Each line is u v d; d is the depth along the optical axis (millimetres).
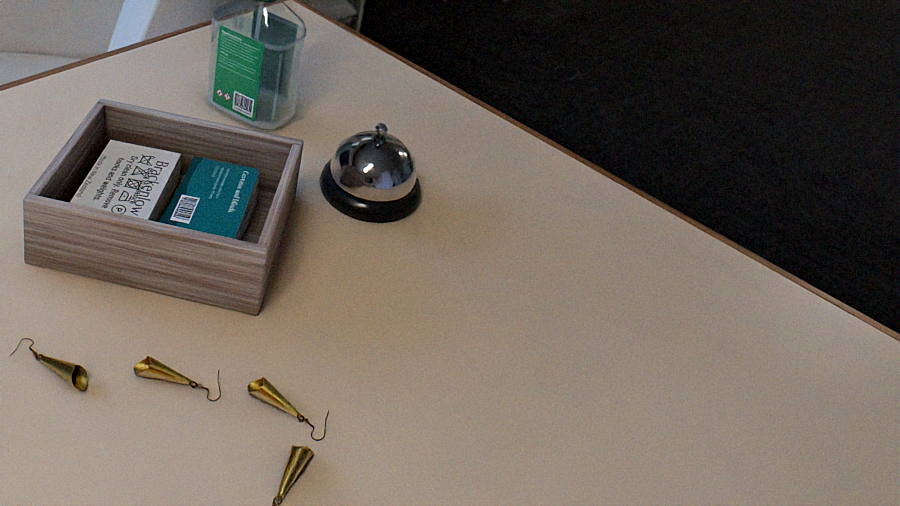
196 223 647
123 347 590
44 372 565
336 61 971
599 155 2500
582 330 657
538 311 669
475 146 856
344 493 517
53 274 640
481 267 704
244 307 627
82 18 1693
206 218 653
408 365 607
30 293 622
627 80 2921
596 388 610
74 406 546
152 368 566
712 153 2585
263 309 636
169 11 1124
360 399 577
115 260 629
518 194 796
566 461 555
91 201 663
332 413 565
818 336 682
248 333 614
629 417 591
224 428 545
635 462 560
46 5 1677
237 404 562
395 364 606
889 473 577
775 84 3029
